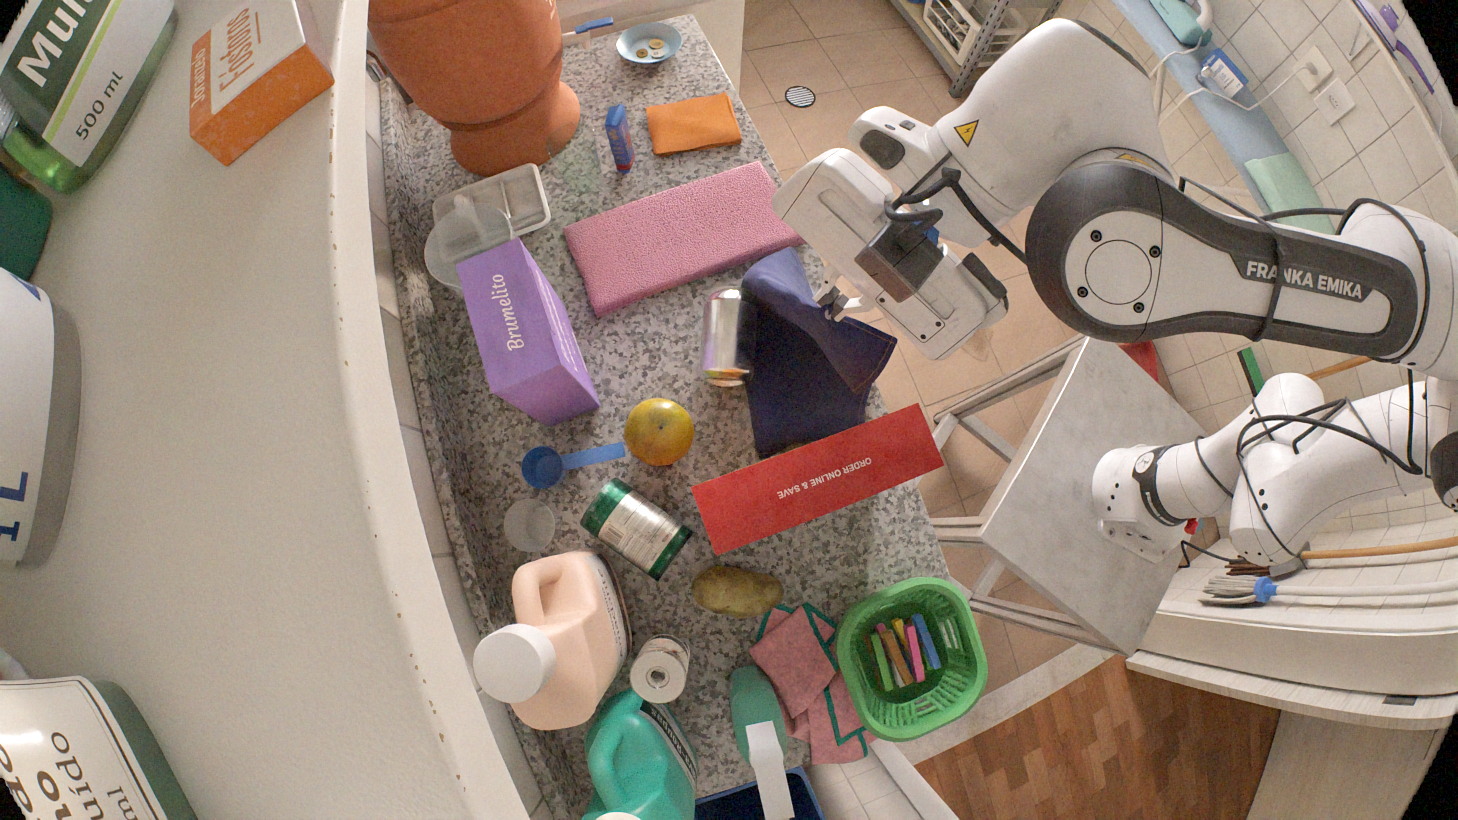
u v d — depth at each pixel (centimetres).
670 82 79.7
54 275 9.4
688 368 69.8
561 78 80.1
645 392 69.2
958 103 183.8
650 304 71.6
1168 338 156.0
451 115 60.6
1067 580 75.1
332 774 7.1
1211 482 54.8
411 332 63.0
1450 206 34.6
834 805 112.0
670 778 45.3
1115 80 23.5
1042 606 146.3
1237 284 19.6
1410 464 21.9
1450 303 11.6
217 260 9.2
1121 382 81.8
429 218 74.7
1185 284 20.9
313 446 8.3
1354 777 72.7
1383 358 18.0
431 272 72.8
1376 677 48.7
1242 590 101.2
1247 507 44.3
